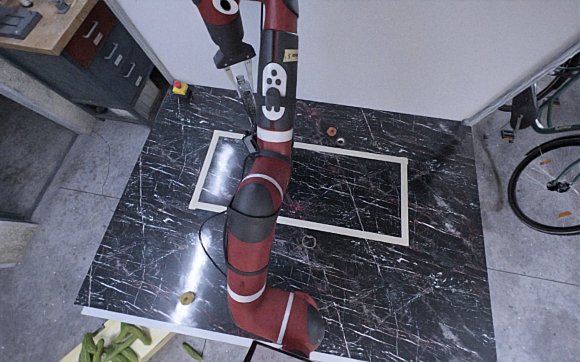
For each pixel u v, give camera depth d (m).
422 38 0.806
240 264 0.453
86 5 1.259
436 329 0.882
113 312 0.902
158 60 1.128
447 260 0.968
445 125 1.196
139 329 1.145
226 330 0.879
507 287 1.581
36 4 1.245
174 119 1.206
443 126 1.194
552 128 1.508
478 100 1.045
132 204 1.048
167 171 1.104
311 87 1.148
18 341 1.468
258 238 0.415
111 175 1.859
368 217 1.030
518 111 1.748
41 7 1.237
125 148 1.944
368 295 0.922
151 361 1.433
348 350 0.858
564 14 0.666
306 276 0.945
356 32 0.826
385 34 0.815
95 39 1.370
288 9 0.350
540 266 1.628
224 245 0.450
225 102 1.244
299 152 1.141
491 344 0.865
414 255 0.974
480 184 1.839
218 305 0.908
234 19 0.417
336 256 0.972
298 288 0.930
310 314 0.586
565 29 0.703
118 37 1.515
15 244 1.601
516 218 1.745
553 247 1.673
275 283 0.936
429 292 0.926
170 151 1.141
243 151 1.142
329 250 0.981
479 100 1.044
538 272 1.614
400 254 0.976
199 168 1.110
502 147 1.954
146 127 2.015
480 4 0.677
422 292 0.926
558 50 0.768
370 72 0.993
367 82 1.052
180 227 1.013
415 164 1.120
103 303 0.910
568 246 1.675
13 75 1.439
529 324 1.505
